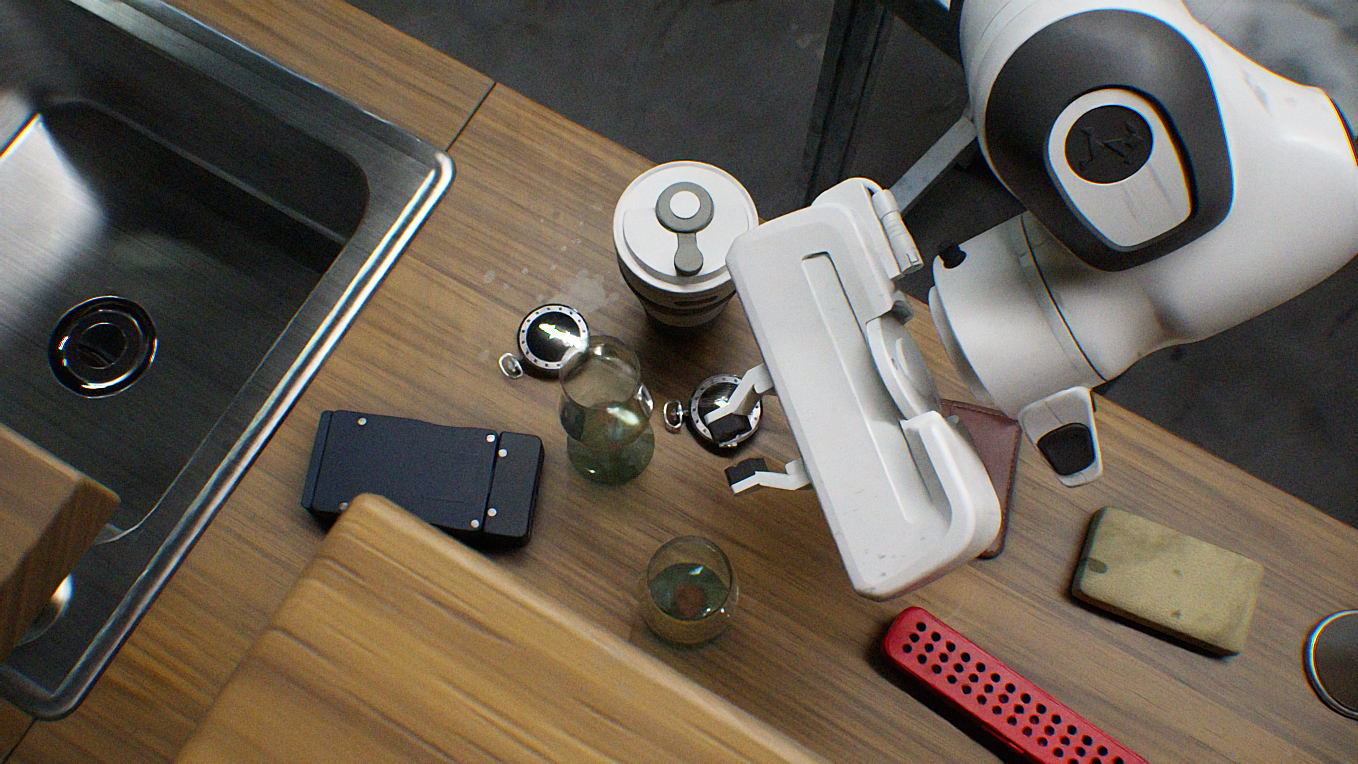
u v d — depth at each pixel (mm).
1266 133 513
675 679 151
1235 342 1876
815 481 637
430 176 937
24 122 1140
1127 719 816
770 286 656
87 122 1146
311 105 956
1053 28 498
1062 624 836
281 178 1064
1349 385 1855
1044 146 504
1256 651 830
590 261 918
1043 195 519
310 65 969
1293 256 531
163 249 1107
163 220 1116
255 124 990
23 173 1130
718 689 823
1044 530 855
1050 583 844
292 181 1056
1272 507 860
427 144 944
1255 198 522
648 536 854
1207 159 503
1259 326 1884
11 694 819
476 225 927
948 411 874
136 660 829
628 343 898
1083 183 509
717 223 788
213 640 833
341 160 958
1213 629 813
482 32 2045
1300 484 1808
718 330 901
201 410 1061
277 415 878
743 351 896
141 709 819
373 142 946
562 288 911
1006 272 573
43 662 827
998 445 864
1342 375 1860
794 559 849
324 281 911
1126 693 822
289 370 889
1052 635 833
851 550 624
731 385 873
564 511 860
